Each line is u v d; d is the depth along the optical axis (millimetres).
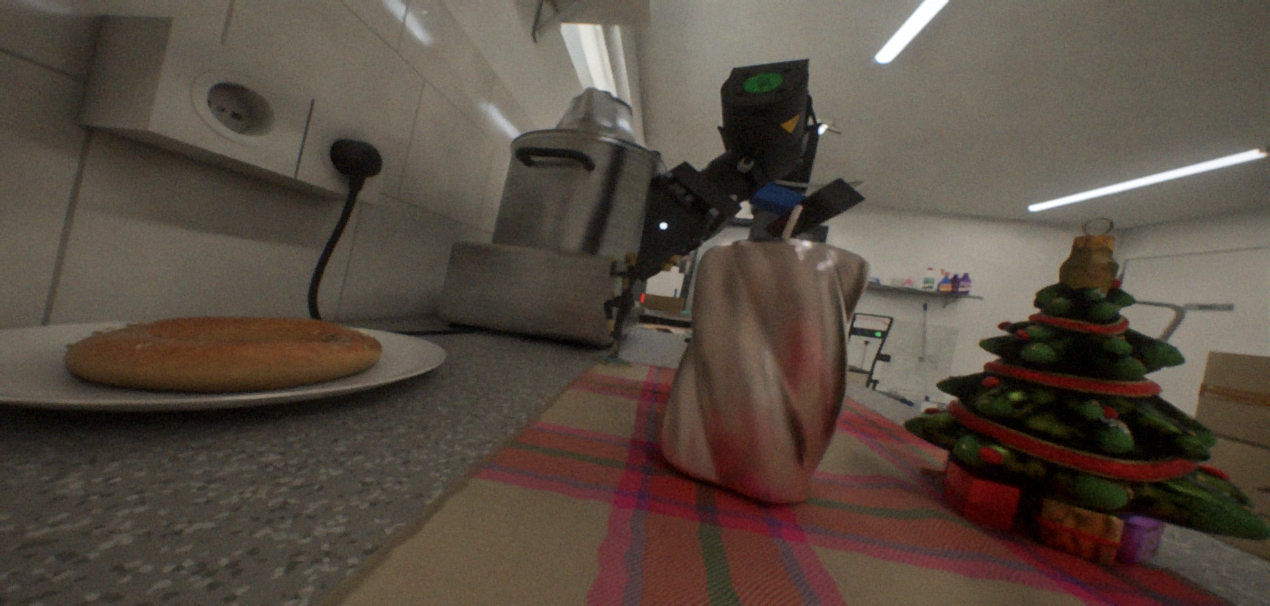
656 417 226
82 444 124
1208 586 125
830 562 111
